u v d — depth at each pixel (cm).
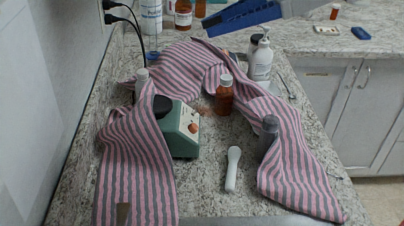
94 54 89.9
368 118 160.6
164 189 72.5
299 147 79.5
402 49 133.8
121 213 58.3
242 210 69.9
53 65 60.4
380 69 142.8
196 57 104.2
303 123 93.7
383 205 184.8
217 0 163.5
